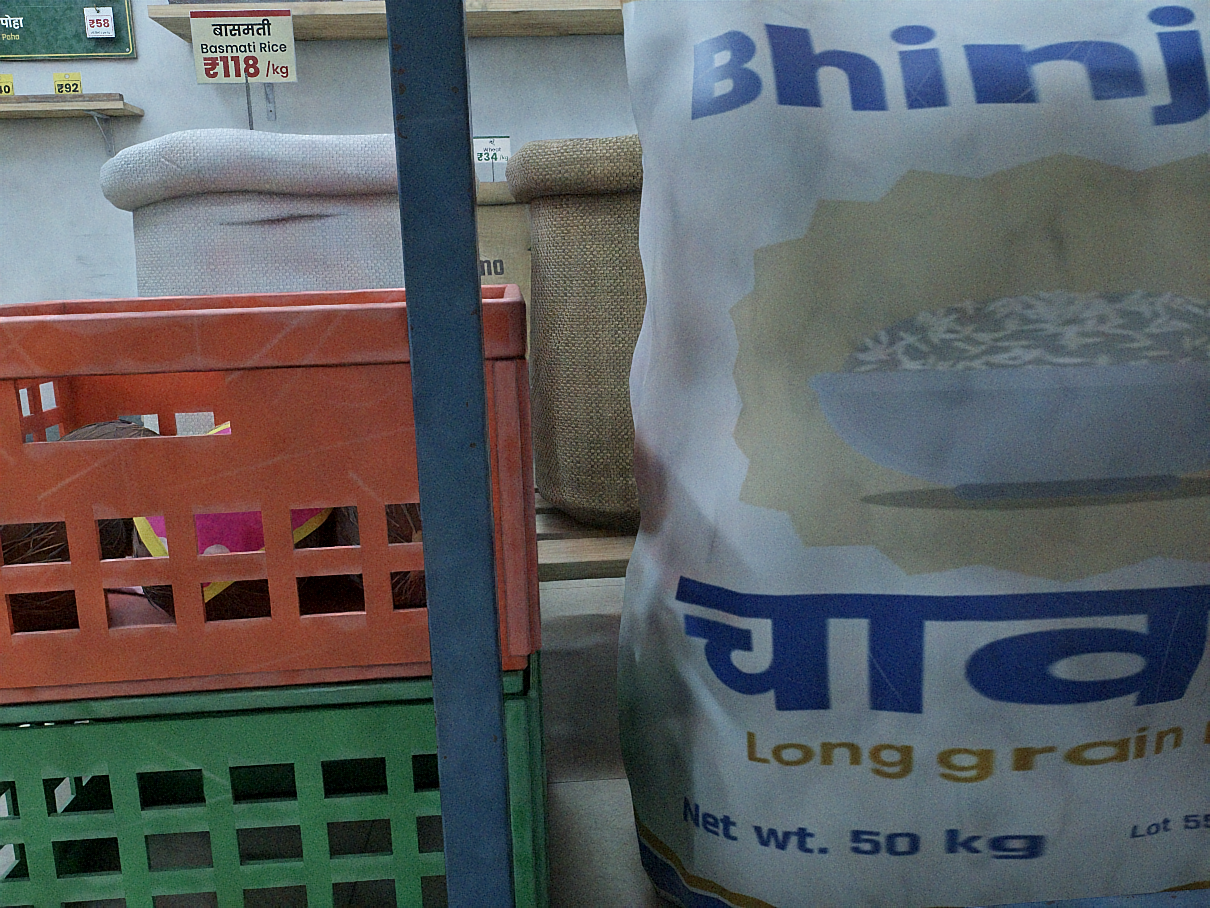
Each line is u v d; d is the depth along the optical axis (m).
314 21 2.667
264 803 0.553
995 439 0.593
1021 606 0.610
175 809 0.550
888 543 0.611
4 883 0.551
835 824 0.650
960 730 0.627
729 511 0.630
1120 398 0.593
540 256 1.098
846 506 0.607
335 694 0.549
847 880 0.657
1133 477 0.601
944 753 0.633
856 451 0.605
